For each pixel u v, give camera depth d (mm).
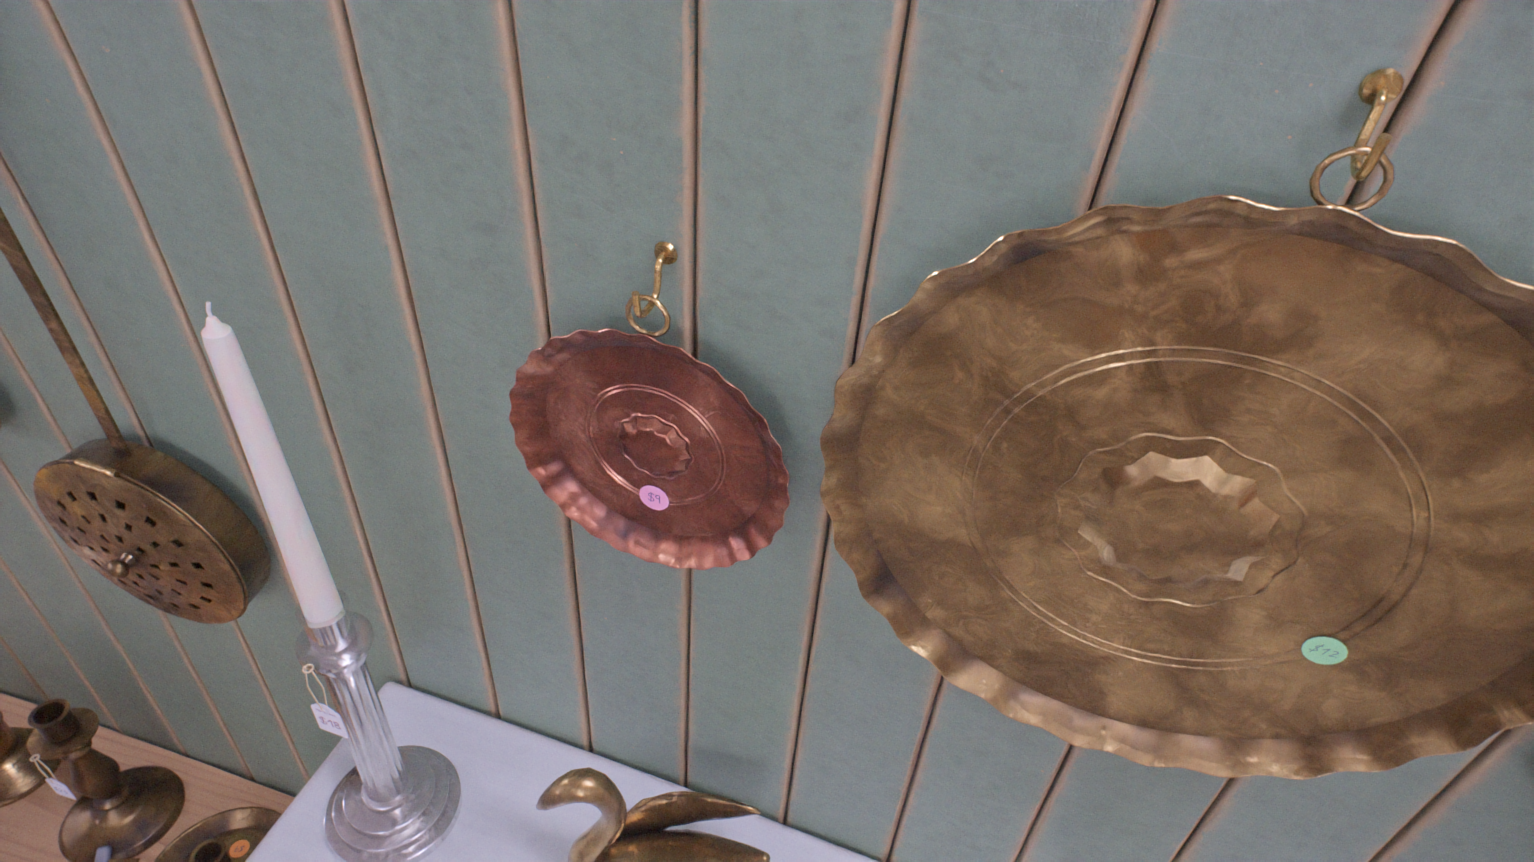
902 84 413
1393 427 414
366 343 628
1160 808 654
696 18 430
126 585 840
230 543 771
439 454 679
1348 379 408
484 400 626
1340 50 354
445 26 467
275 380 684
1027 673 575
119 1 523
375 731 725
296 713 1027
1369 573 460
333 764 842
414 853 783
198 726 1134
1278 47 359
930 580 556
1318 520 451
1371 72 355
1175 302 411
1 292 721
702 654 724
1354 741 519
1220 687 532
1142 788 648
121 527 767
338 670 653
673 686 764
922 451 502
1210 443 446
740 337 524
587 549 690
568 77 461
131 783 1153
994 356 454
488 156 505
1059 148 406
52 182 629
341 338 633
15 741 1153
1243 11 356
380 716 726
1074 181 413
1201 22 362
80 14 537
